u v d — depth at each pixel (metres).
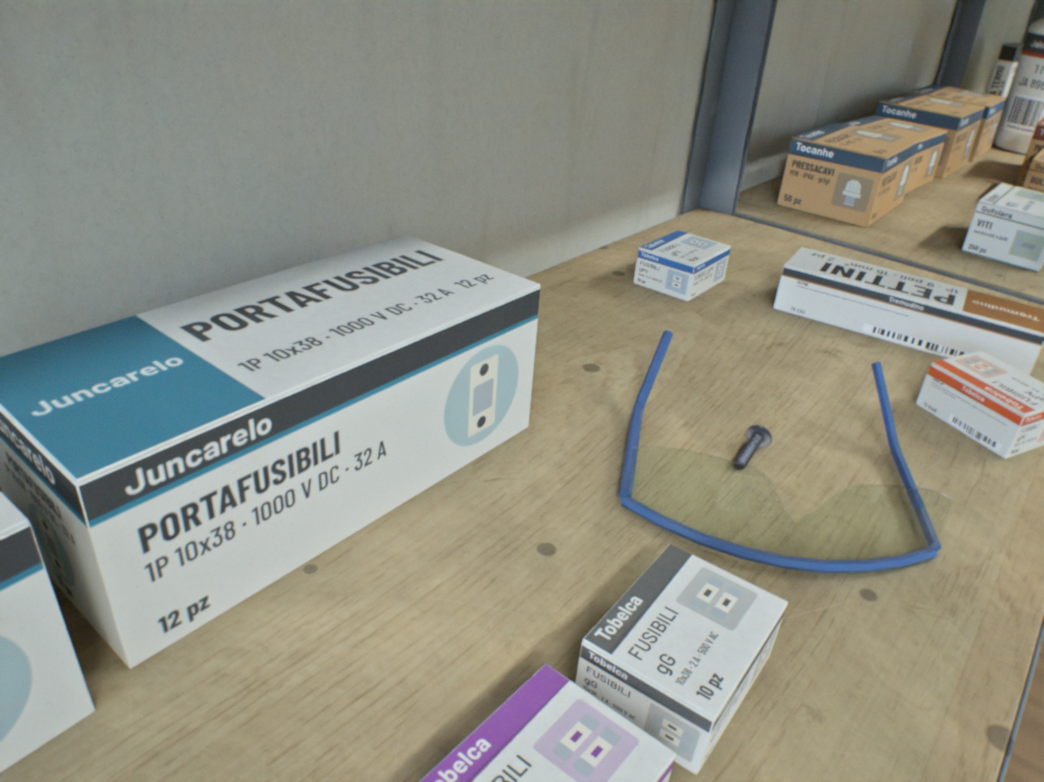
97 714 0.252
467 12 0.473
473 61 0.493
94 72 0.320
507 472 0.387
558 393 0.458
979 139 1.126
